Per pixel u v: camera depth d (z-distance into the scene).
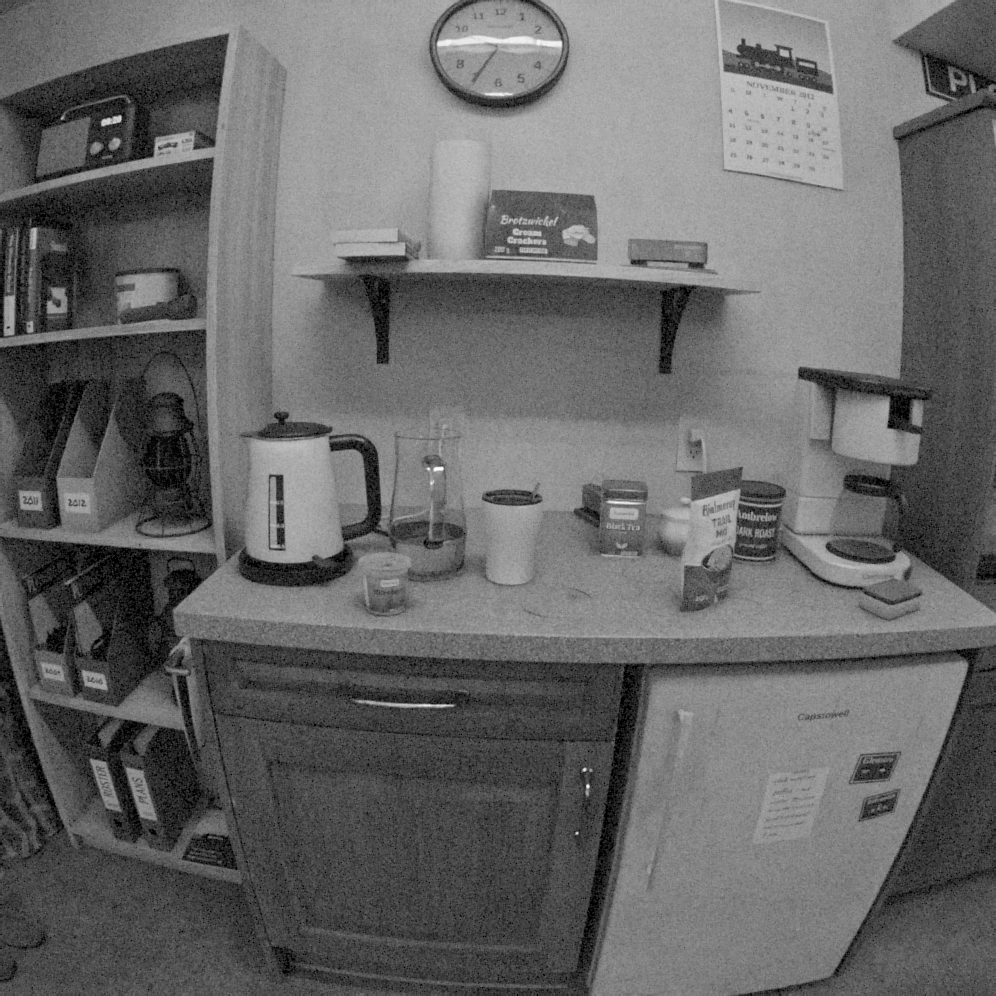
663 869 0.980
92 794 1.550
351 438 1.036
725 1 1.150
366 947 1.093
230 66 0.976
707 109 1.231
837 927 1.026
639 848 0.968
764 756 0.921
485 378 1.392
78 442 1.276
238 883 1.444
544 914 1.051
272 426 1.015
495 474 1.439
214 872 1.439
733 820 0.952
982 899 1.211
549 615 0.930
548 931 1.061
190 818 1.553
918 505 1.269
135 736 1.421
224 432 1.169
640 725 0.951
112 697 1.318
